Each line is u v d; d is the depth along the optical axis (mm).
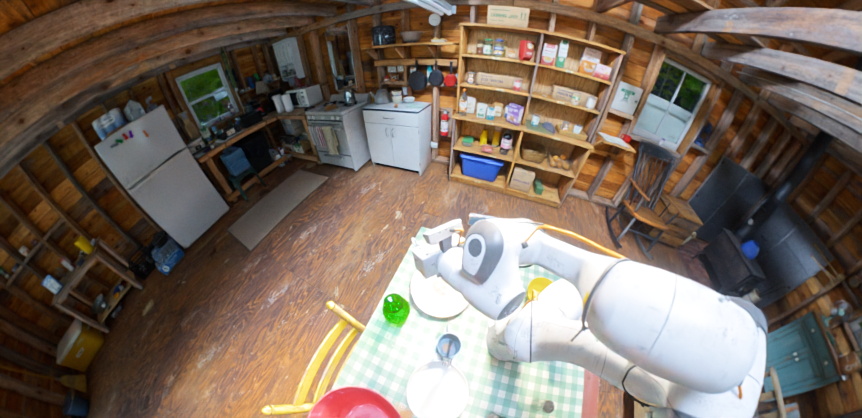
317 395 485
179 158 1391
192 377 761
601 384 842
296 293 1446
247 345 1071
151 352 743
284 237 1892
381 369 550
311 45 2247
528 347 302
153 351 759
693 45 692
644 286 123
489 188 2409
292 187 2552
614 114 1587
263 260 1665
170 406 524
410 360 575
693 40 669
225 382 828
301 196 2393
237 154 2095
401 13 1670
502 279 287
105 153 612
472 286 325
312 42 2212
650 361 95
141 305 1011
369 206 2234
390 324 668
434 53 1852
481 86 1730
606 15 957
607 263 183
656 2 558
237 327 1156
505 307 275
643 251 1547
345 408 434
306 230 1969
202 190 1747
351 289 1505
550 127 1722
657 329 97
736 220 1062
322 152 2756
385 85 2467
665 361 82
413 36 1665
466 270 326
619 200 2026
